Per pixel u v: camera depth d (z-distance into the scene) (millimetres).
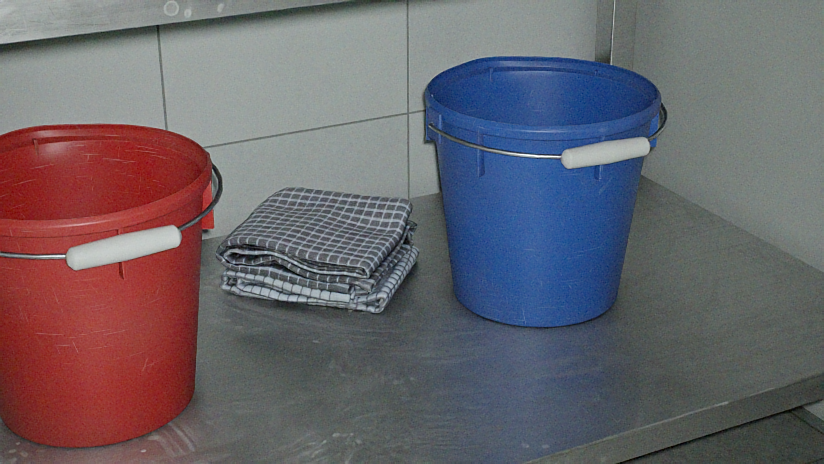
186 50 1424
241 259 1334
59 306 1025
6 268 1014
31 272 1010
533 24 1619
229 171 1500
